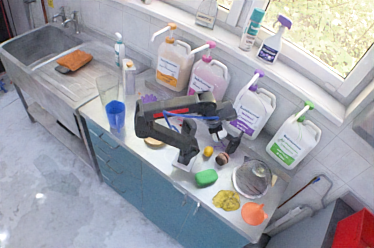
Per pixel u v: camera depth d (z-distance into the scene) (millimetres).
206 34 981
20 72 1168
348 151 1021
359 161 1017
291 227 1694
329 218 1197
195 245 1574
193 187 1016
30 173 1710
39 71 1130
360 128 797
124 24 1193
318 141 1008
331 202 1305
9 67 1233
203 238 1383
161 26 1085
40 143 1860
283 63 1032
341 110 969
